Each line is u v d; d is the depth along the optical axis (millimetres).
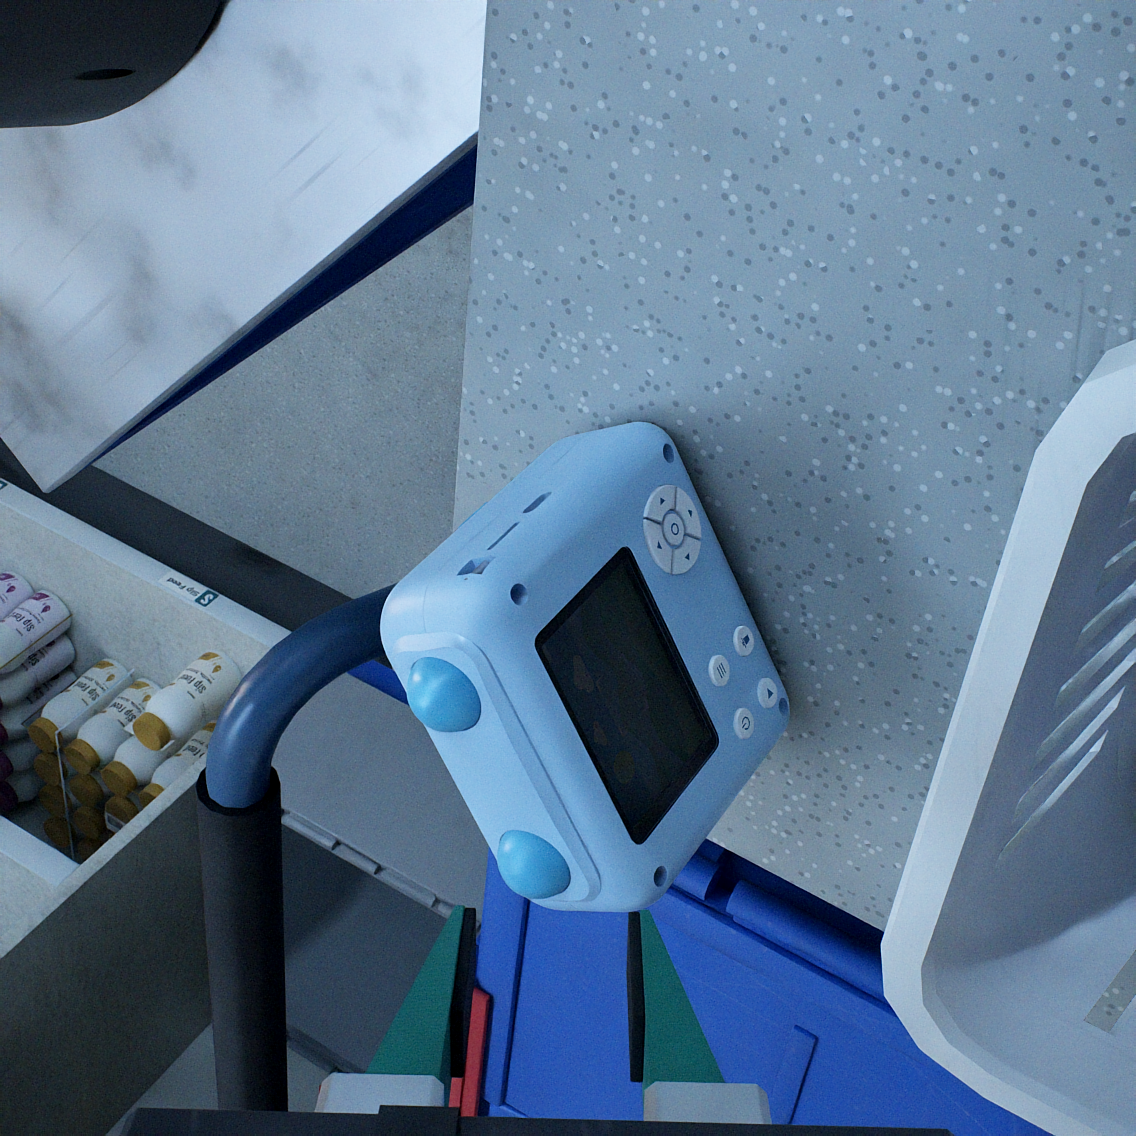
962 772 310
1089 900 372
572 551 365
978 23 314
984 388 353
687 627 392
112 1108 1900
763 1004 524
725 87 349
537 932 569
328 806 1704
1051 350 341
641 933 288
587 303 398
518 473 440
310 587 2042
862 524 389
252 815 587
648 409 405
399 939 2030
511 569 353
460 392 1757
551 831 366
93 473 2165
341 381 1845
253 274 525
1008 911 362
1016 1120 490
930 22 319
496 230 401
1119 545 296
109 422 605
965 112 324
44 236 570
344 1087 239
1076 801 371
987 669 295
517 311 411
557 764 361
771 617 419
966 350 351
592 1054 590
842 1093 526
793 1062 528
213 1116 223
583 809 365
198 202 522
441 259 1675
